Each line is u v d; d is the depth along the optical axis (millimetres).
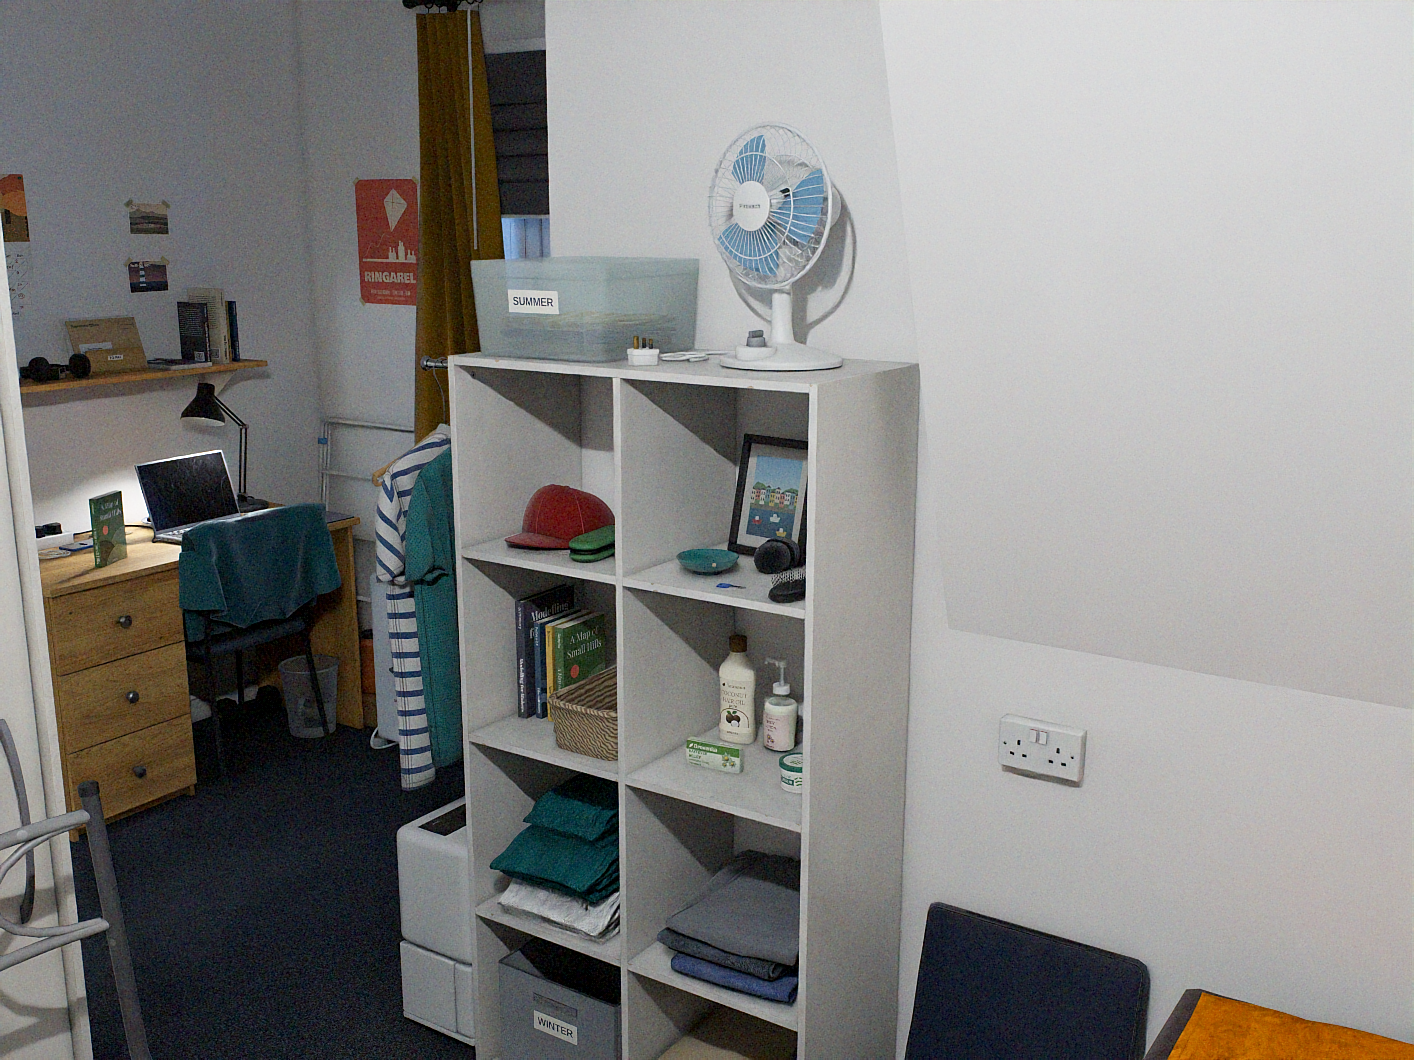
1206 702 2272
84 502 4418
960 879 2590
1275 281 1897
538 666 2766
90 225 4317
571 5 2706
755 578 2418
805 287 2538
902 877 2660
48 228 4205
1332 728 2170
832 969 2448
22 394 4203
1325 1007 2257
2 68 4030
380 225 4810
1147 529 2190
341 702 4819
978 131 2017
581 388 2870
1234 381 1996
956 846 2581
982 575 2407
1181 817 2332
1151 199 1932
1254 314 1934
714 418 2604
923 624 2533
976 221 2088
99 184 4324
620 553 2416
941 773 2570
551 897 2703
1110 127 1913
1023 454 2244
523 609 2739
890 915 2631
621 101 2683
